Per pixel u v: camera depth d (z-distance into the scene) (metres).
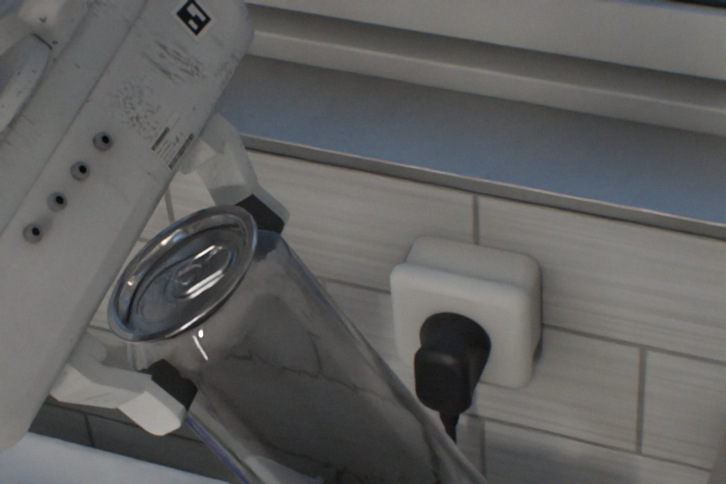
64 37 0.672
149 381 0.661
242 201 0.712
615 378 1.262
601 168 1.179
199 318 0.659
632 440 1.297
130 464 1.268
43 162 0.656
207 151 0.706
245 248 0.670
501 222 1.203
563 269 1.211
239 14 0.717
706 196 1.155
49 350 0.631
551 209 1.180
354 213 1.246
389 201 1.227
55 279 0.641
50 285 0.639
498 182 1.182
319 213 1.258
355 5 1.243
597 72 1.208
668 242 1.164
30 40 0.660
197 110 0.695
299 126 1.233
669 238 1.161
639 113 1.198
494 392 1.315
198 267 0.687
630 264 1.187
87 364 0.647
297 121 1.237
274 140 1.228
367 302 1.301
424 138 1.214
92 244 0.653
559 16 1.189
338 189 1.237
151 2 0.698
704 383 1.235
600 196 1.164
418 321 1.231
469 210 1.206
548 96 1.215
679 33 1.166
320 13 1.259
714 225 1.141
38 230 0.640
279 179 1.250
